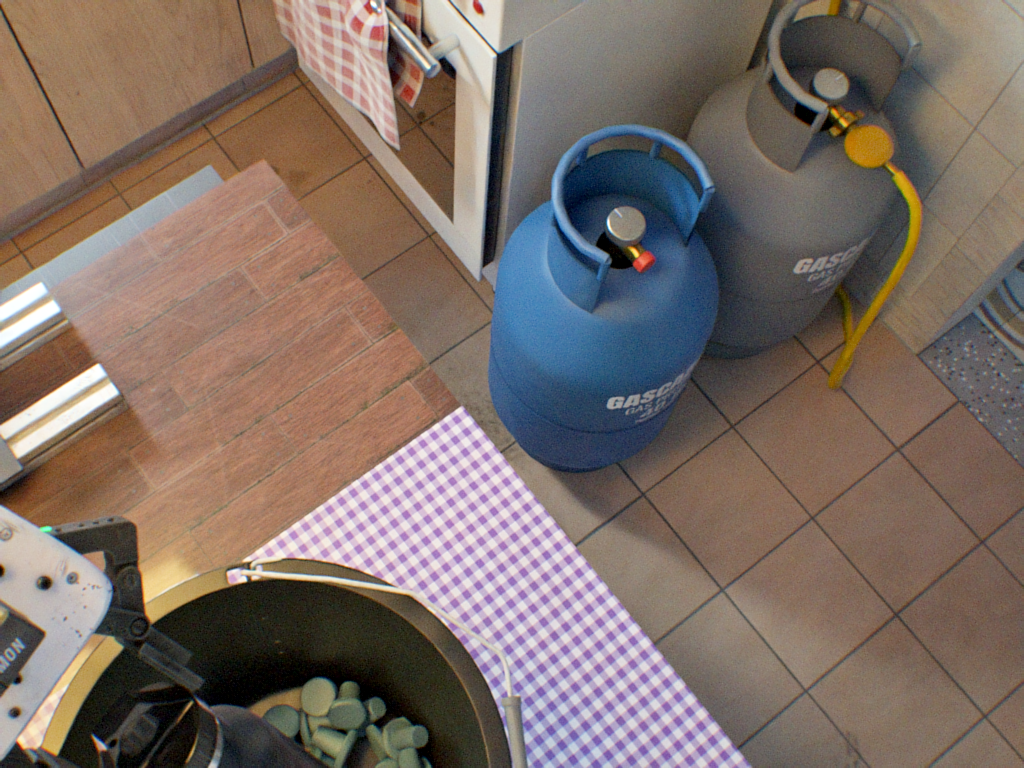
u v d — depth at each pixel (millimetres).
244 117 2250
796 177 1606
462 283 2140
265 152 2225
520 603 1156
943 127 1725
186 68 1986
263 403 1222
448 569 1166
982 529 2007
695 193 1479
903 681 1912
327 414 1220
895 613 1952
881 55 1585
